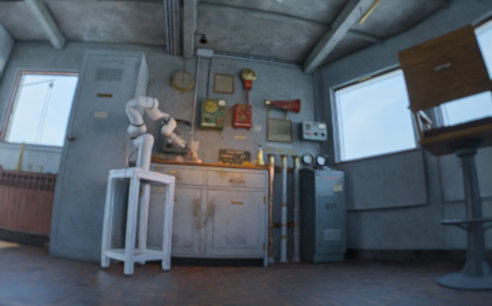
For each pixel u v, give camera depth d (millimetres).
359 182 2690
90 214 2032
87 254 1945
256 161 2681
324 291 1405
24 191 2241
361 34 2732
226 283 1625
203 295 1322
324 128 3087
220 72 3145
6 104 2523
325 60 3315
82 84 2287
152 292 1297
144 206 2131
